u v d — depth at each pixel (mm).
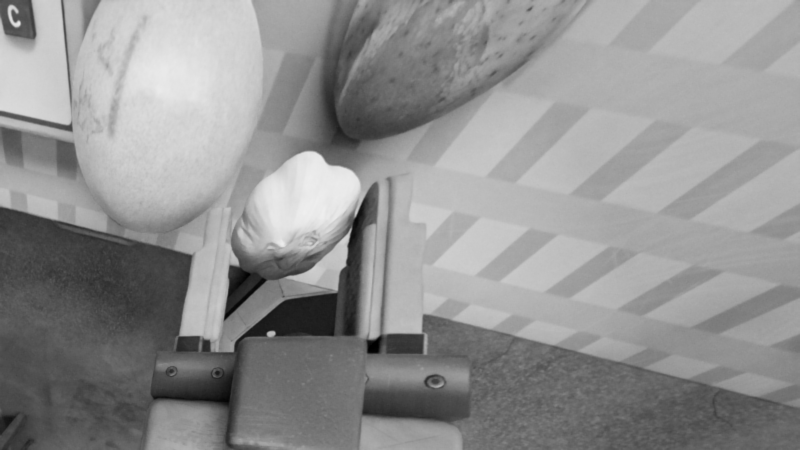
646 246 181
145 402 1531
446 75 126
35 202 265
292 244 121
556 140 162
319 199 116
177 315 1102
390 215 104
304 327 767
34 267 1126
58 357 1466
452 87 130
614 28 135
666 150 154
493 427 1072
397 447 82
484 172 177
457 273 217
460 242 204
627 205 171
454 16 115
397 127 145
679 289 190
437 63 123
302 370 77
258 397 80
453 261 212
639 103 147
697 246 175
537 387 927
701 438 900
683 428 894
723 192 159
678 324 203
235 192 219
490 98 158
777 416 805
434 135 173
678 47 134
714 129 146
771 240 166
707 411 843
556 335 227
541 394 939
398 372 86
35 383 1687
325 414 73
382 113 139
